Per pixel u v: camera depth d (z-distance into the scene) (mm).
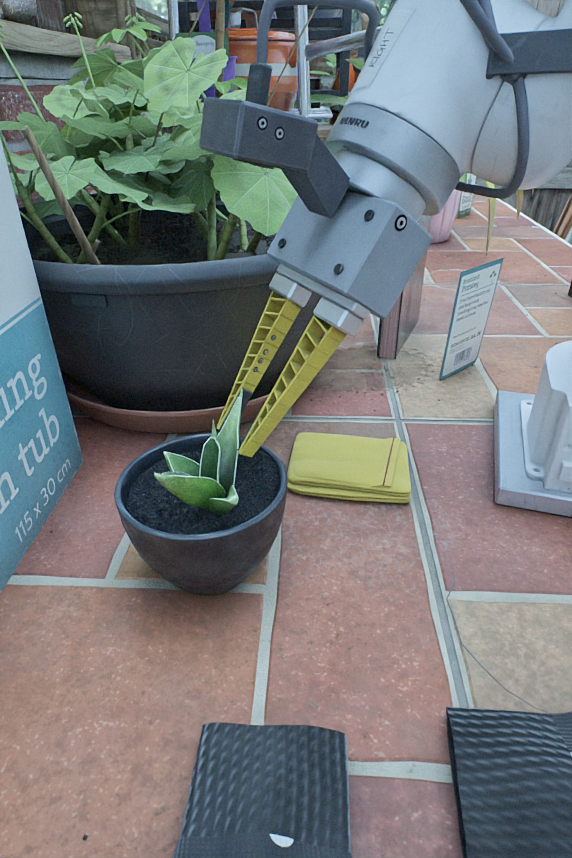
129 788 263
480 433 526
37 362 409
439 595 363
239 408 348
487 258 1055
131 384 489
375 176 286
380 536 408
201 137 269
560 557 387
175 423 518
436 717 291
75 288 409
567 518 422
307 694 302
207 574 319
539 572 376
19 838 246
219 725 273
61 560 391
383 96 274
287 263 327
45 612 352
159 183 562
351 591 364
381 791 260
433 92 268
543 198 2837
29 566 387
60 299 434
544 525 416
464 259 1051
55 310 446
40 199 780
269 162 253
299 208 331
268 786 239
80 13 1068
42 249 578
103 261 532
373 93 278
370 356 676
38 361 411
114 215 637
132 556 394
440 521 421
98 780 266
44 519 425
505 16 256
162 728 287
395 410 570
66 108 597
